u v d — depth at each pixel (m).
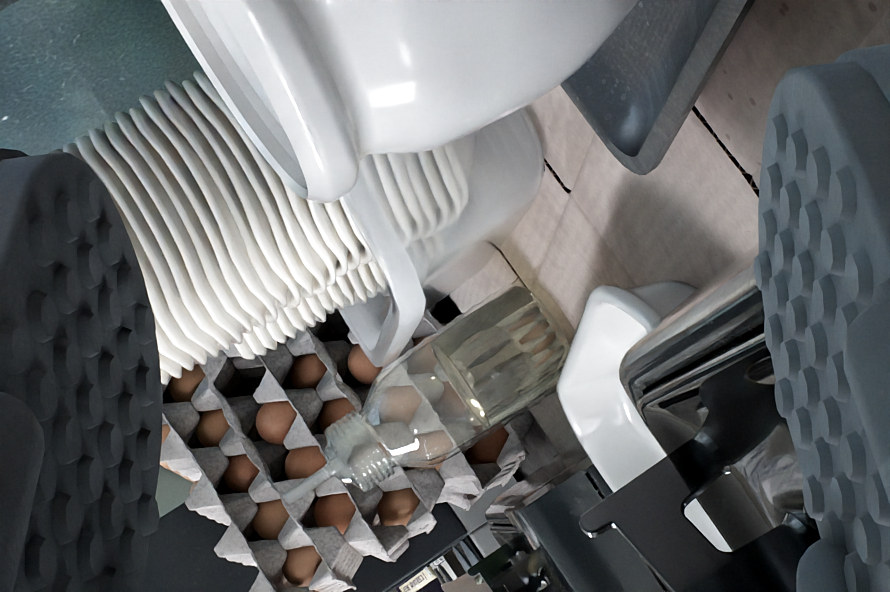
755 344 0.252
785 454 0.296
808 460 0.080
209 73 0.399
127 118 0.612
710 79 0.404
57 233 0.073
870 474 0.063
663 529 0.333
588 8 0.320
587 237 0.628
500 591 0.996
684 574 0.321
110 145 0.602
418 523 1.081
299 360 1.133
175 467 1.119
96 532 0.074
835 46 0.327
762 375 0.271
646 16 0.410
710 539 0.703
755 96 0.383
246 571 1.375
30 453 0.059
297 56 0.290
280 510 1.090
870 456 0.065
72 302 0.073
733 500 0.356
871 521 0.065
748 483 0.336
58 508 0.068
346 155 0.317
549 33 0.317
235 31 0.286
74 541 0.071
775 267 0.084
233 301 0.607
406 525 1.086
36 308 0.068
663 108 0.405
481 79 0.319
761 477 0.323
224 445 1.093
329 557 1.047
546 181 0.635
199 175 0.588
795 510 0.313
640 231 0.551
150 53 1.017
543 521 0.729
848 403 0.068
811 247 0.071
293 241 0.601
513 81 0.327
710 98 0.412
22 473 0.058
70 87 1.007
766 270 0.085
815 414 0.076
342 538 1.055
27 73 1.023
